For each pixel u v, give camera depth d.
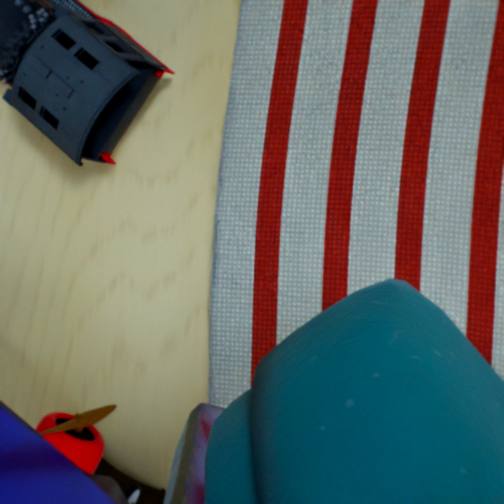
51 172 0.378
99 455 0.313
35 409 0.383
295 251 0.350
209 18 0.357
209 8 0.357
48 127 0.325
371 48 0.340
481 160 0.330
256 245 0.353
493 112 0.328
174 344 0.365
